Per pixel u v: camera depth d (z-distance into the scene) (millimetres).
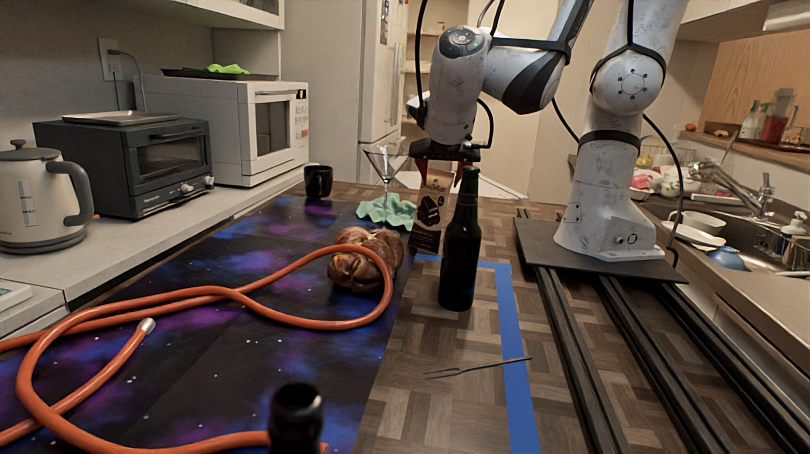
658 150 2616
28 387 430
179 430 422
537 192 3047
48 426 390
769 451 443
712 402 513
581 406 476
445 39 624
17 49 993
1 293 626
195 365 513
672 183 1768
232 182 1343
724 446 410
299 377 509
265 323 611
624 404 501
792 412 461
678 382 505
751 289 992
